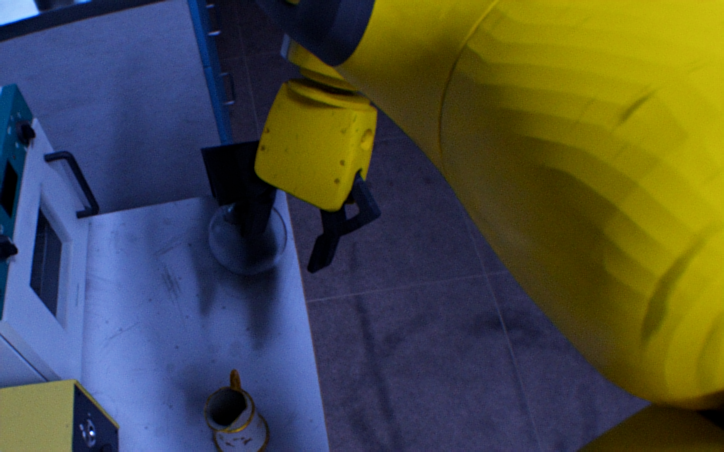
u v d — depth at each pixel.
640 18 0.112
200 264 0.913
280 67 2.248
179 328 0.864
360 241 1.777
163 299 0.893
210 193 1.654
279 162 0.538
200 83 1.320
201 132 1.454
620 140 0.107
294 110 0.507
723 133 0.091
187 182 1.609
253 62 2.291
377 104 0.232
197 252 0.925
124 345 0.866
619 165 0.107
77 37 1.183
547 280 0.135
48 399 0.650
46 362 0.715
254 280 0.882
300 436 0.753
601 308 0.117
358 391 1.547
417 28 0.187
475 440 1.422
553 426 1.396
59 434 0.627
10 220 0.670
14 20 1.125
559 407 1.416
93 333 0.886
